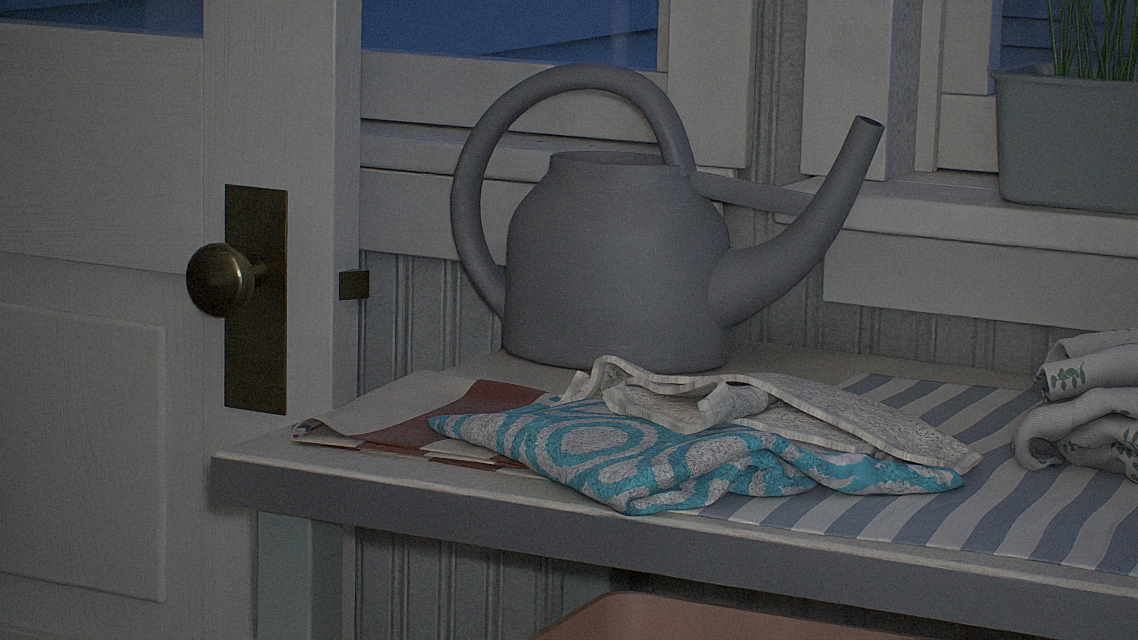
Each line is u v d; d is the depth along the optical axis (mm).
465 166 1849
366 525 1520
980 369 1844
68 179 1980
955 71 1895
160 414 1982
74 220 1983
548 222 1801
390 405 1652
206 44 1903
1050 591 1348
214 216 1923
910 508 1470
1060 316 1811
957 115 1899
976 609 1367
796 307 1907
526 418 1537
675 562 1438
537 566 2033
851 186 1762
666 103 1801
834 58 1850
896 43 1846
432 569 2074
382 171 2024
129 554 2015
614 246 1780
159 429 1984
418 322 2045
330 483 1526
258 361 1921
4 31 1986
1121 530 1434
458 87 2070
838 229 1776
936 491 1498
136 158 1948
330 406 1902
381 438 1578
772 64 1886
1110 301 1794
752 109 1893
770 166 1898
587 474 1458
